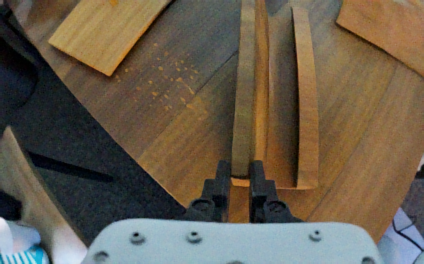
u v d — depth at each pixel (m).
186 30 0.296
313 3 0.292
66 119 1.398
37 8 0.362
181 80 0.278
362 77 0.259
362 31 0.266
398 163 0.230
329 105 0.255
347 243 0.067
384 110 0.247
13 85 1.286
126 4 0.305
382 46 0.260
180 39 0.294
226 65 0.278
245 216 0.236
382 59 0.263
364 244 0.065
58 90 1.463
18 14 0.374
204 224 0.082
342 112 0.252
